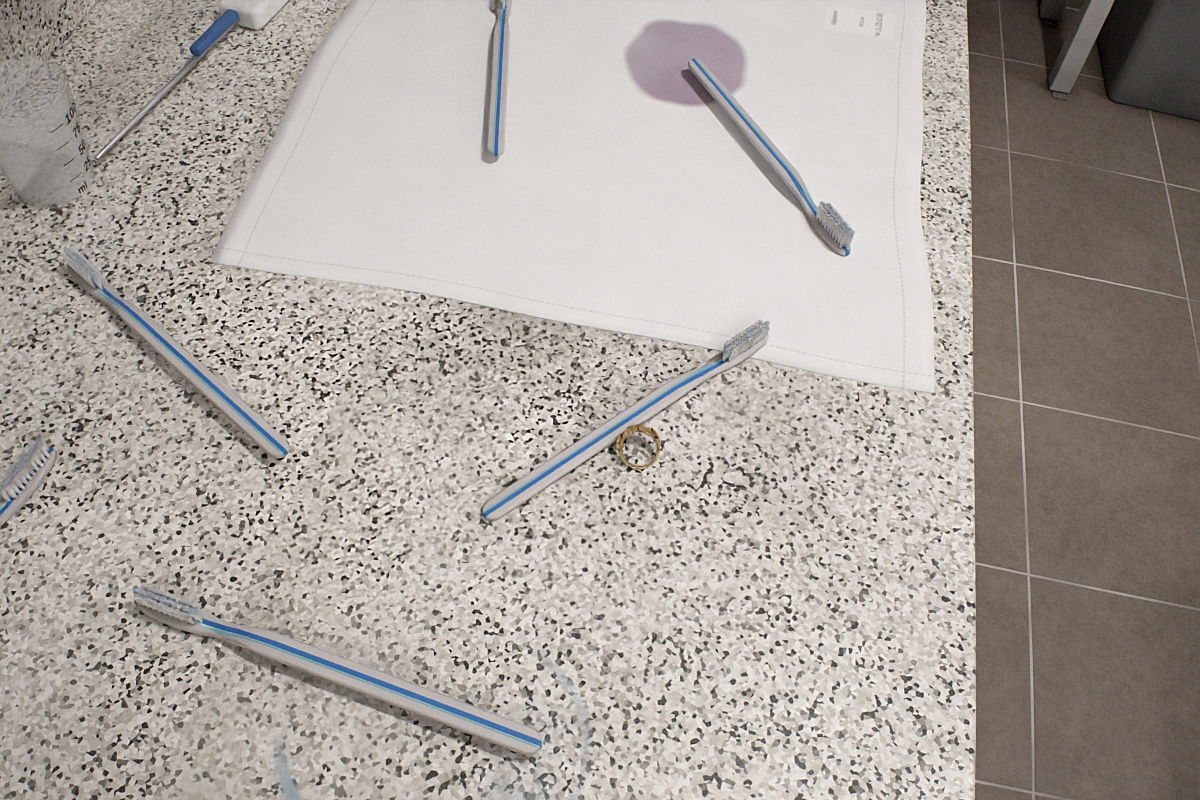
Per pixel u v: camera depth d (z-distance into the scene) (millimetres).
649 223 590
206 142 616
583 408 510
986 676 1372
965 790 405
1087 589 1455
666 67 677
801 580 458
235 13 668
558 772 404
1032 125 2075
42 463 474
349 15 697
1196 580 1468
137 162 604
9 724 406
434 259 566
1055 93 2139
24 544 454
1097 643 1405
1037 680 1371
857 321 550
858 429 508
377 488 478
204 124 626
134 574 447
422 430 498
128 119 626
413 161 613
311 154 612
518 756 407
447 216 586
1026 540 1500
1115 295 1801
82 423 493
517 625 440
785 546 467
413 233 577
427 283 555
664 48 689
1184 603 1445
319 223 578
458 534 465
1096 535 1508
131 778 396
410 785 399
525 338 535
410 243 572
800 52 692
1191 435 1624
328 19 695
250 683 421
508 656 431
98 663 423
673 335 539
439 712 406
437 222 583
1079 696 1358
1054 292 1799
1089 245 1873
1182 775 1294
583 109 648
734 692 426
